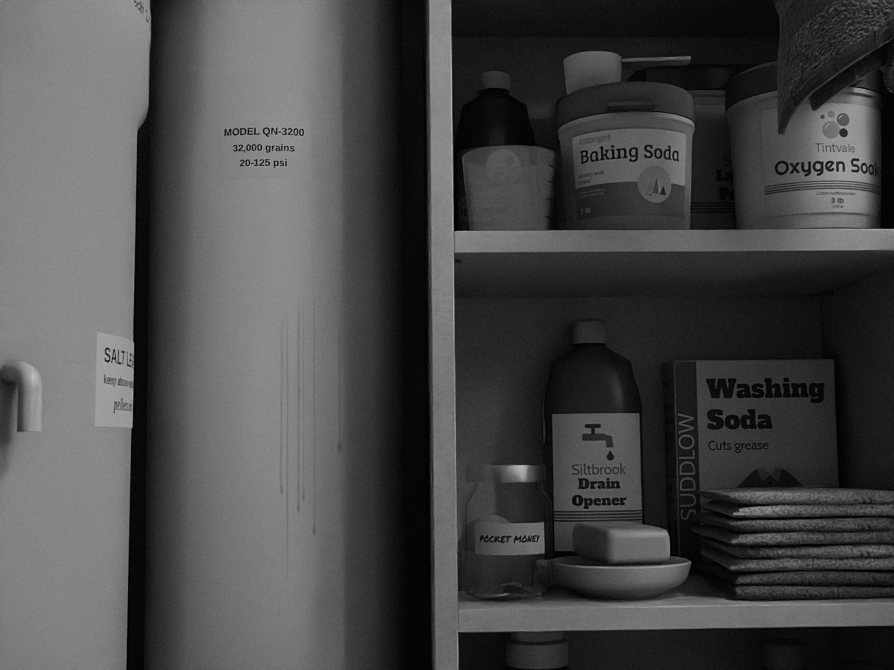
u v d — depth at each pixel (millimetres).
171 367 1056
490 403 1272
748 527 1007
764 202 1045
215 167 1047
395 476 1095
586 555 1048
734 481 1203
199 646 1014
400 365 1118
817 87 846
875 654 1147
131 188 995
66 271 886
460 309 1280
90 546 901
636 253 997
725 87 1103
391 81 1124
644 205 1021
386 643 1064
